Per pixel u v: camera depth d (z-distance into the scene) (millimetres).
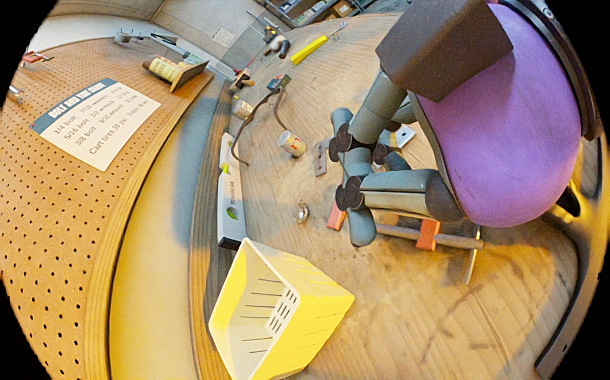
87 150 216
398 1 1776
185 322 223
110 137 283
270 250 195
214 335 174
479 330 78
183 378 147
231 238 325
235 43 2719
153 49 848
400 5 1703
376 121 86
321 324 148
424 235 141
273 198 341
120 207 233
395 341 125
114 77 389
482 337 72
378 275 166
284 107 468
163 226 316
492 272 91
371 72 280
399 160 118
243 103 604
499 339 59
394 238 170
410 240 157
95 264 146
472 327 84
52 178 126
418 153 180
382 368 117
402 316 132
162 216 329
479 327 79
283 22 2663
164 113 514
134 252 235
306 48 525
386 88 72
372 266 175
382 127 90
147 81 550
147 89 517
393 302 144
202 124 721
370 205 91
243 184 459
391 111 81
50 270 75
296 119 395
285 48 725
